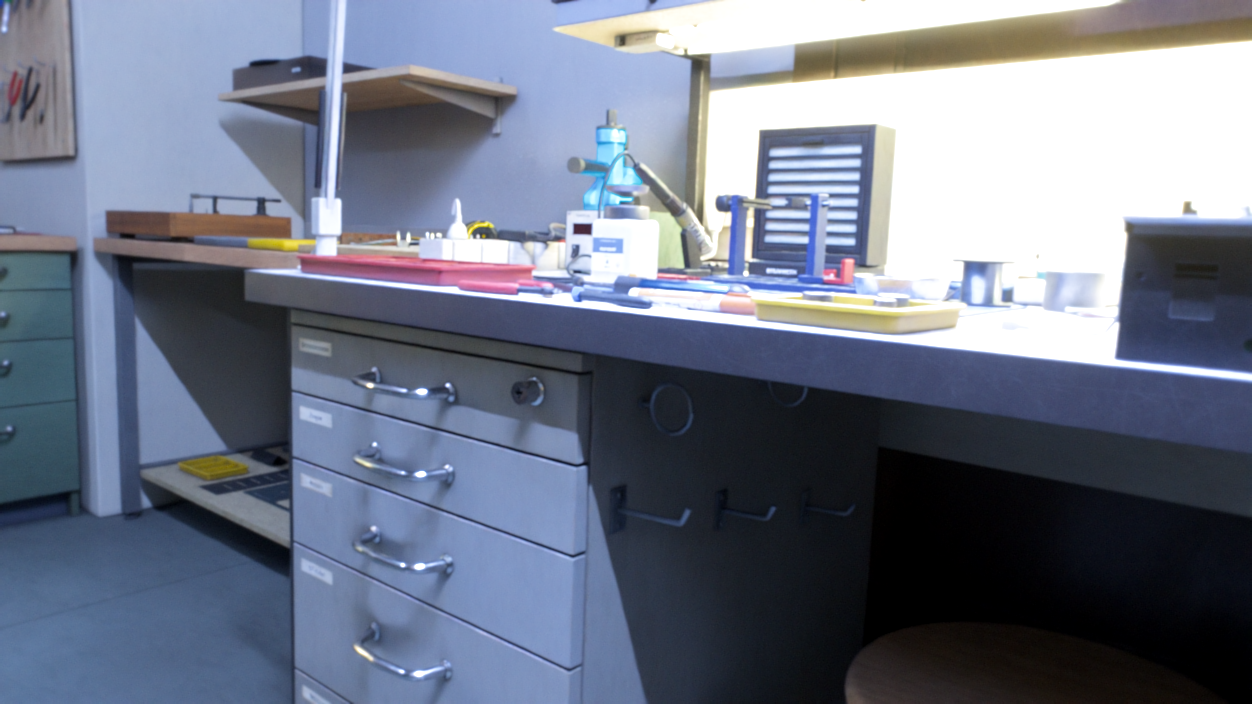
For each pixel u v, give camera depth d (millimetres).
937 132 1237
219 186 2678
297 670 1142
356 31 2649
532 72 2191
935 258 1251
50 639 1795
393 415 964
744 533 1032
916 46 1568
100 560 2216
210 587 2079
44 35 2459
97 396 2480
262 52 2734
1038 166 1385
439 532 927
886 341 564
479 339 865
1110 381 483
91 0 2361
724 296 711
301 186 2882
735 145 1736
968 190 1212
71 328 2452
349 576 1045
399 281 943
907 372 557
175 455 2665
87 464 2550
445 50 2395
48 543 2317
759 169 1190
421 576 953
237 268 2749
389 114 2575
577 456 792
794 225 1168
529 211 2234
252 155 2746
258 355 2833
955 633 879
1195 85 1246
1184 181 1263
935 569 1616
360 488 1016
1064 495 1465
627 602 871
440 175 2448
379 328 971
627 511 832
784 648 1143
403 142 2543
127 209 2487
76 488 2507
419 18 2456
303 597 1117
